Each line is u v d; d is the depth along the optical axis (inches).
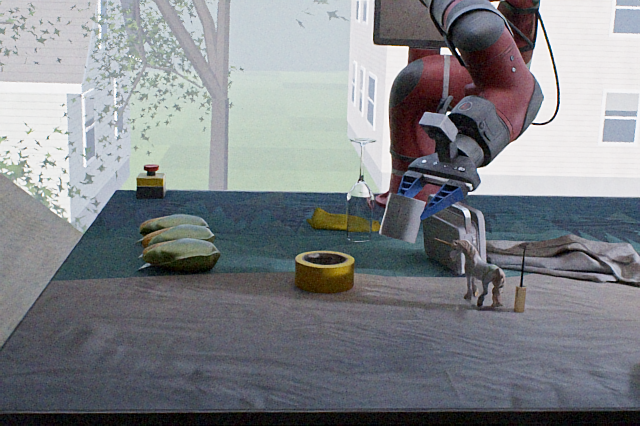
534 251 71.65
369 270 67.07
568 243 70.77
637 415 45.20
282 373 48.03
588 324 57.06
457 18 55.10
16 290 90.46
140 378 46.81
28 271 96.03
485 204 90.82
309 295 60.92
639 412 45.17
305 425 44.38
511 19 72.00
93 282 62.17
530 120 55.74
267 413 43.66
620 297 62.66
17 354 49.39
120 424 43.21
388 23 85.45
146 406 43.64
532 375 48.84
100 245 71.40
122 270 65.09
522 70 55.08
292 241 74.45
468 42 54.06
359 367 49.15
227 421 43.59
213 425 44.01
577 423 45.49
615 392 47.01
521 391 46.75
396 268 67.80
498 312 58.76
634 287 65.05
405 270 67.37
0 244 96.76
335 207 87.31
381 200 89.18
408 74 82.59
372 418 44.14
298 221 81.28
